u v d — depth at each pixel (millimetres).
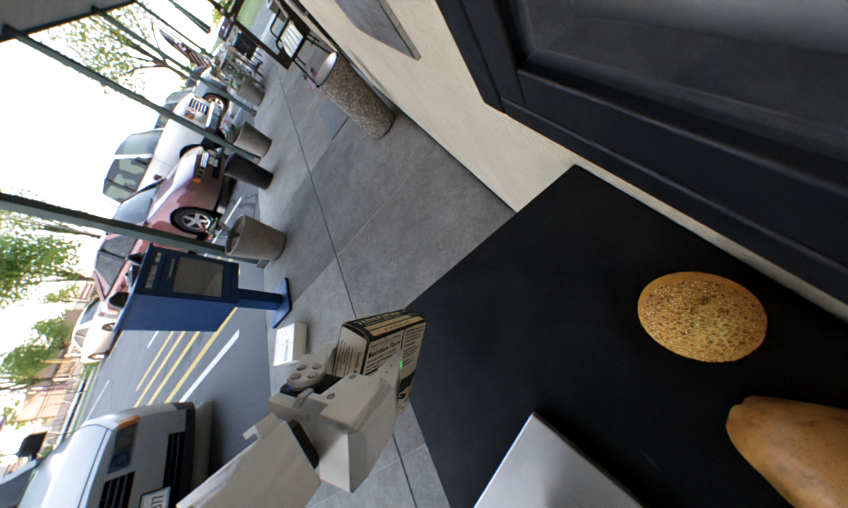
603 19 132
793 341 180
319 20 1701
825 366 170
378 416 125
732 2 90
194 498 95
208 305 1702
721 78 96
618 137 100
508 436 273
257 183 3494
